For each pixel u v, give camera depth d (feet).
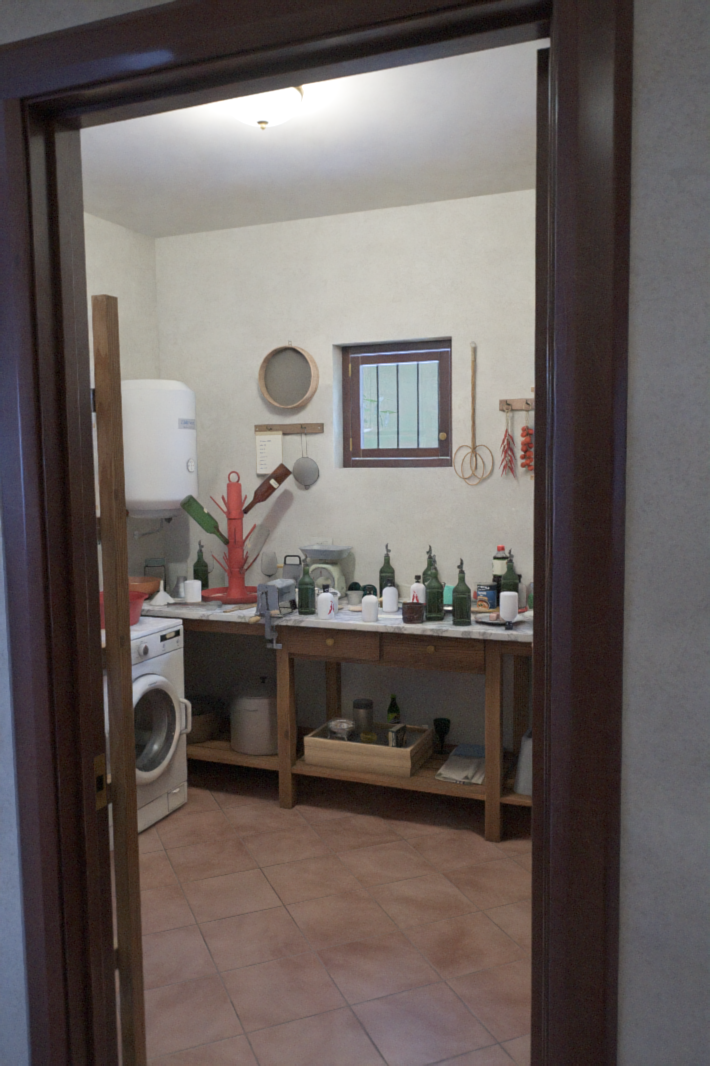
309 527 14.352
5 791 4.862
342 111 9.574
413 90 9.048
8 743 4.821
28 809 4.738
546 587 3.738
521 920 9.684
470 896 10.224
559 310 3.437
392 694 13.807
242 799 13.210
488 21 3.608
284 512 14.504
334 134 10.255
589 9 3.277
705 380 3.289
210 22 3.885
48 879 4.743
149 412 13.104
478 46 3.828
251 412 14.570
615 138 3.285
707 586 3.353
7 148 4.385
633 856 3.557
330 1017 8.057
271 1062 7.470
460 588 11.425
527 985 8.501
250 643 14.991
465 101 9.349
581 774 3.555
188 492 13.562
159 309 15.076
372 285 13.546
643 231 3.325
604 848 3.548
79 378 4.774
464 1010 8.132
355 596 13.169
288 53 3.869
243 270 14.383
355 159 11.129
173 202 12.894
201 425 14.966
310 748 12.855
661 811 3.498
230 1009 8.194
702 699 3.398
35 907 4.785
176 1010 8.190
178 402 13.309
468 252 12.924
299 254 13.971
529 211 12.531
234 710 13.422
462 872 10.812
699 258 3.258
